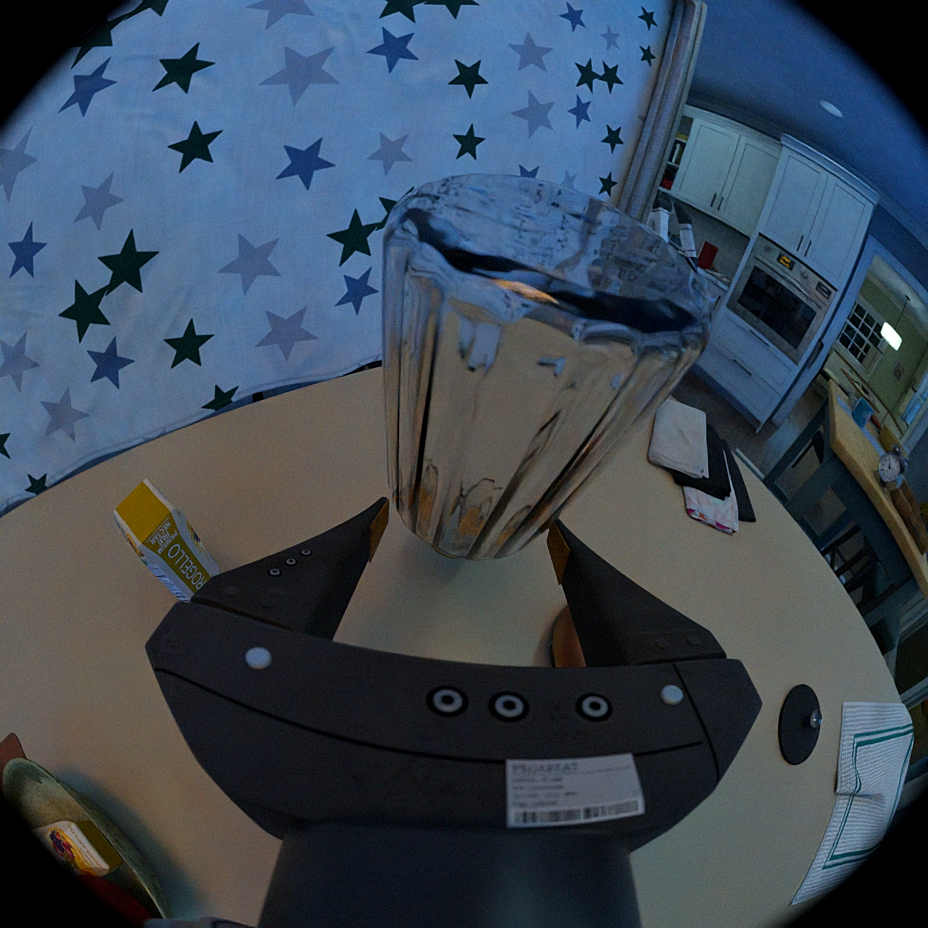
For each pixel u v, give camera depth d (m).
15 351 0.130
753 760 0.182
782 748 0.181
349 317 0.383
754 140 1.454
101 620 0.175
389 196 0.309
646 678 0.069
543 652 0.256
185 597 0.194
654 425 0.478
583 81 0.273
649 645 0.089
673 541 0.354
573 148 0.363
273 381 0.388
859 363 3.682
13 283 0.094
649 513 0.375
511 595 0.286
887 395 3.225
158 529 0.157
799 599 0.322
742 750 0.192
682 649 0.086
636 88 0.298
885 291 2.572
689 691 0.063
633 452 0.440
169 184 0.166
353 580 0.133
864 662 0.245
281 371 0.385
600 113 0.329
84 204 0.114
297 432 0.357
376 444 0.367
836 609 0.315
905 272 0.921
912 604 0.982
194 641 0.061
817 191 1.149
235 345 0.327
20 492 0.189
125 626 0.183
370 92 0.202
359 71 0.177
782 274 1.765
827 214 1.187
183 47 0.066
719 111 1.664
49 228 0.098
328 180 0.254
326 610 0.102
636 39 0.214
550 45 0.213
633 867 0.124
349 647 0.073
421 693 0.064
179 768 0.130
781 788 0.148
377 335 0.435
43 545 0.183
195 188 0.188
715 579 0.328
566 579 0.151
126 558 0.219
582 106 0.308
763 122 1.358
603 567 0.138
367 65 0.176
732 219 2.072
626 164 0.418
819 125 0.739
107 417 0.254
